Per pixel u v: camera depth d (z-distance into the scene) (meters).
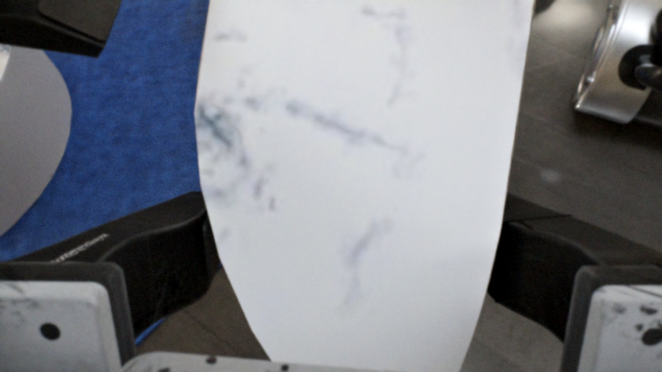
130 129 0.404
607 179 0.357
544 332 0.313
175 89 0.420
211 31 0.133
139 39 0.449
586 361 0.075
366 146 0.124
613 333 0.071
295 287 0.119
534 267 0.119
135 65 0.435
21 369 0.076
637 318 0.070
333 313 0.118
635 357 0.072
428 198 0.121
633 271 0.077
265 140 0.126
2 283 0.075
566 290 0.113
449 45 0.128
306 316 0.118
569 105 0.388
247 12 0.133
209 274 0.133
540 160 0.368
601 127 0.377
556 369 0.303
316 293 0.119
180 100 0.414
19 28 0.147
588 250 0.106
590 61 0.360
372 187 0.122
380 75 0.127
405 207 0.121
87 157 0.395
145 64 0.435
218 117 0.128
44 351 0.075
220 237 0.123
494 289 0.130
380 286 0.118
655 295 0.071
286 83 0.129
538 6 0.437
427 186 0.121
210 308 0.336
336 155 0.124
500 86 0.125
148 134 0.401
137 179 0.382
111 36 0.454
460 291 0.117
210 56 0.132
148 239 0.118
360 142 0.125
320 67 0.129
